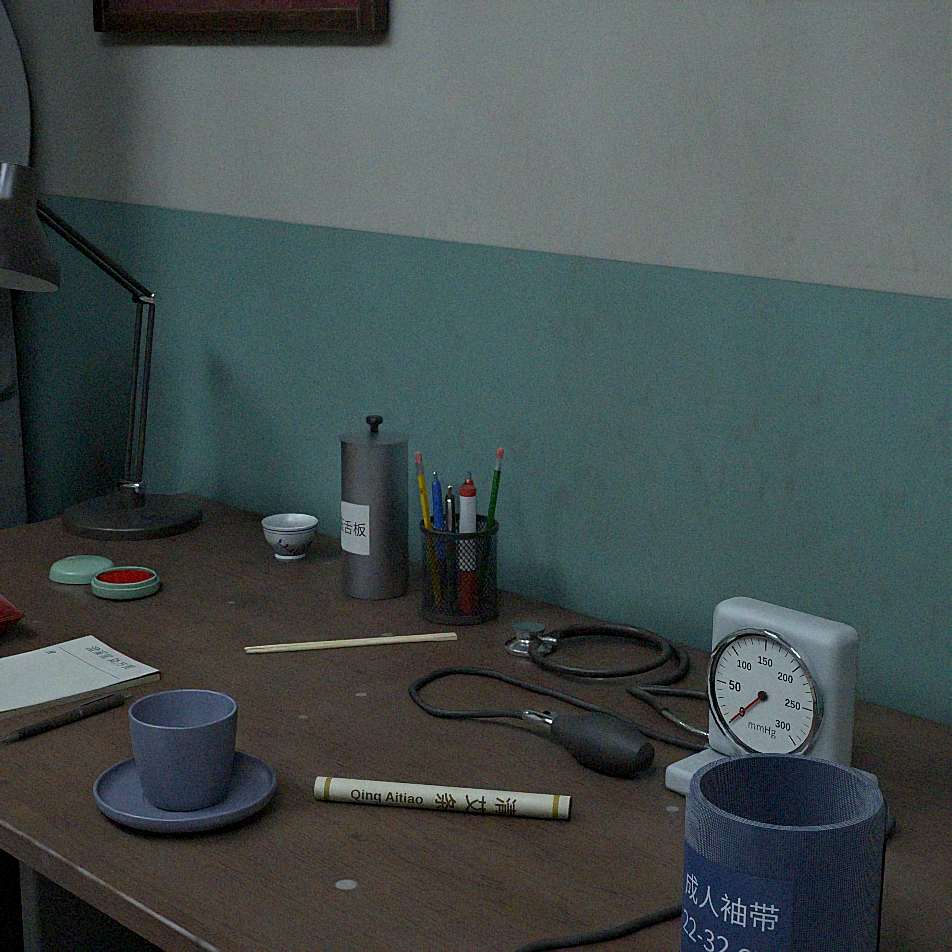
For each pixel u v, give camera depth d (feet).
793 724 4.404
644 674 5.435
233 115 6.994
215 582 6.340
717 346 5.433
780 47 5.101
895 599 5.115
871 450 5.092
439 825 4.369
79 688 5.224
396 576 6.157
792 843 3.327
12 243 6.062
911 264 4.906
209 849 4.230
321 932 3.837
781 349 5.262
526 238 5.951
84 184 7.845
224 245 7.163
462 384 6.283
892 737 4.949
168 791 4.339
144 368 7.046
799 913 3.358
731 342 5.392
